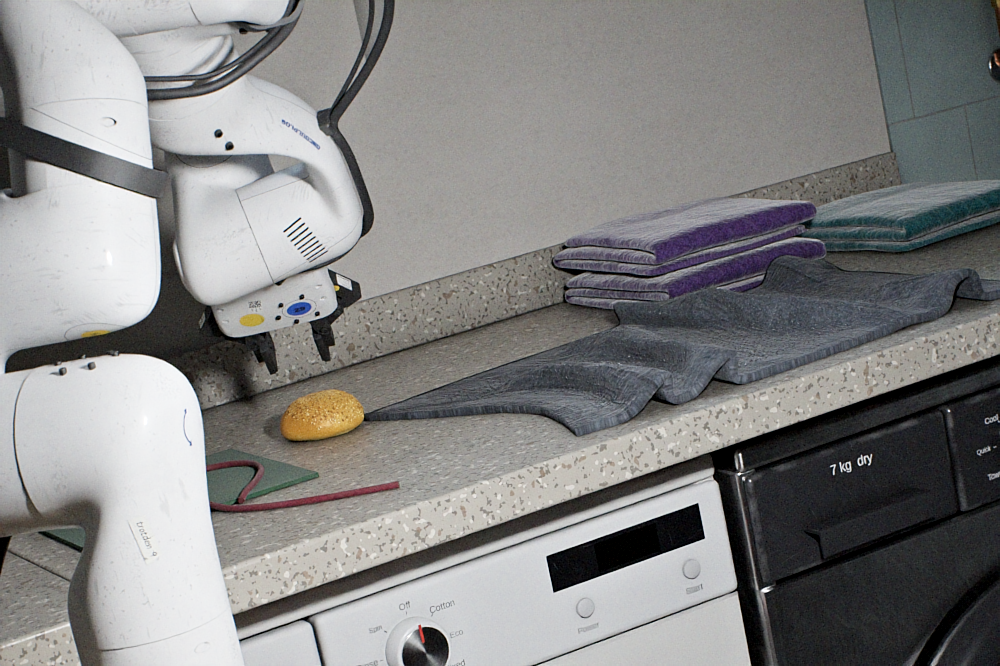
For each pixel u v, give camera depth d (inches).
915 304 84.98
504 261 100.57
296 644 74.36
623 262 96.24
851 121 108.82
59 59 54.21
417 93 98.20
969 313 83.31
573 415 78.84
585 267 98.46
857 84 108.71
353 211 69.70
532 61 100.55
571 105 101.74
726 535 81.58
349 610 75.12
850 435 88.55
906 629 85.05
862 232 98.77
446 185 99.42
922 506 83.18
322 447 83.45
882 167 109.23
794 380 78.70
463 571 76.89
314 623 74.85
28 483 54.29
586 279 99.18
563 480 74.92
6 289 54.44
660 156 104.20
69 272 54.05
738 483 81.02
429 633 75.64
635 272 94.65
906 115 109.93
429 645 75.69
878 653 84.59
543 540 78.23
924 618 85.38
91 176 54.05
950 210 97.58
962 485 85.25
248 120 65.71
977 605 85.59
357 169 69.17
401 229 98.71
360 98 97.00
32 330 55.18
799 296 91.68
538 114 101.04
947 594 85.74
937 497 84.73
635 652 80.60
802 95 107.34
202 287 69.65
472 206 100.14
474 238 100.39
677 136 104.48
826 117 108.13
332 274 78.40
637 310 90.83
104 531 54.17
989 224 99.07
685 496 80.55
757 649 83.23
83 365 54.65
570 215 102.45
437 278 99.82
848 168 108.32
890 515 82.55
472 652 77.41
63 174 54.11
